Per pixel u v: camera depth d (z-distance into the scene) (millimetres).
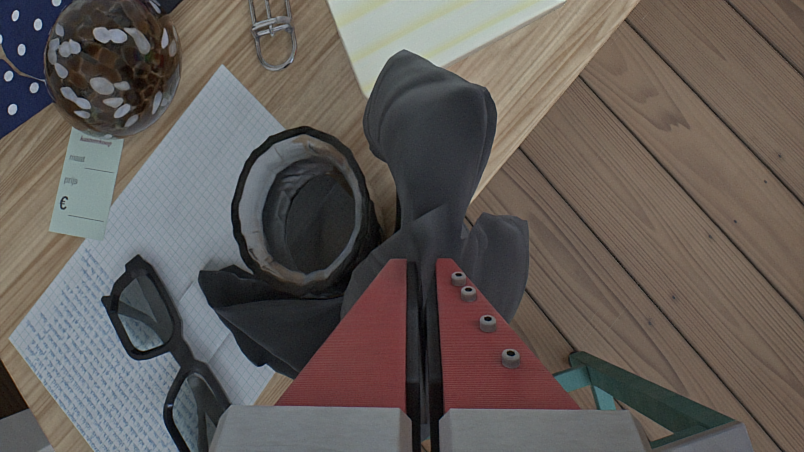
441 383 100
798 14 1305
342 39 321
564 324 1186
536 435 81
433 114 166
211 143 544
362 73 316
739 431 620
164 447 487
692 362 1156
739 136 1252
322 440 82
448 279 124
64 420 496
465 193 155
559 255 1217
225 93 554
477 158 164
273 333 469
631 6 553
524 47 549
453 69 548
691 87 1283
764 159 1238
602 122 1274
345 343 106
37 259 528
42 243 531
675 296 1186
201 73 560
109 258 525
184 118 551
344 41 321
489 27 318
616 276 1201
